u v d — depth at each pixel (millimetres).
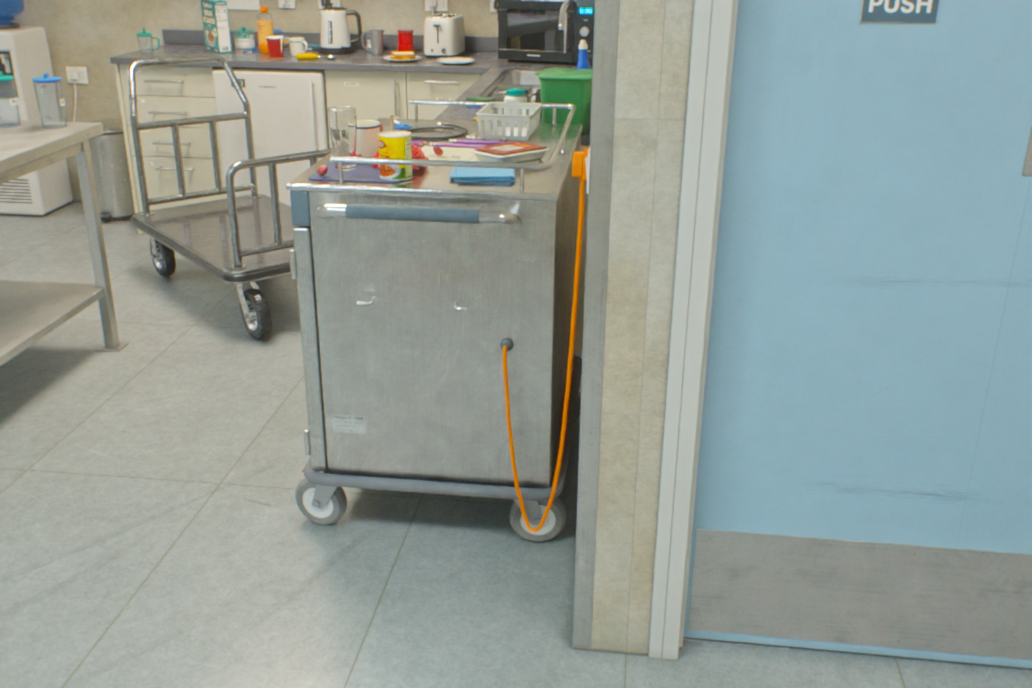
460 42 5162
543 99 3282
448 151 2708
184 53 5202
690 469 2127
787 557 2259
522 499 2513
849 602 2282
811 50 1860
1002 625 2254
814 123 1907
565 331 2879
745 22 1856
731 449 2179
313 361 2540
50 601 2501
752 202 1976
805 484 2188
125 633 2390
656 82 1851
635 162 1910
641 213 1945
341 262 2428
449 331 2460
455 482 2616
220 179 4818
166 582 2573
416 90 4934
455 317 2444
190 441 3265
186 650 2335
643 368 2064
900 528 2198
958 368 2049
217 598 2513
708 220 1926
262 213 4693
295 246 2431
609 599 2283
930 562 2219
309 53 5249
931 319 2018
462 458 2587
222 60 4749
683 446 2109
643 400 2091
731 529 2252
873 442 2132
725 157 1951
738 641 2360
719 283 2045
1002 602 2233
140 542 2737
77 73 5713
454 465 2598
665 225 1948
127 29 5594
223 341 4039
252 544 2730
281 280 4726
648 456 2137
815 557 2250
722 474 2204
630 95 1866
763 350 2087
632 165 1913
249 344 4012
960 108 1865
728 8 1781
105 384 3661
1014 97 1846
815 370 2089
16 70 5378
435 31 5049
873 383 2083
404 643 2360
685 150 1882
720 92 1836
